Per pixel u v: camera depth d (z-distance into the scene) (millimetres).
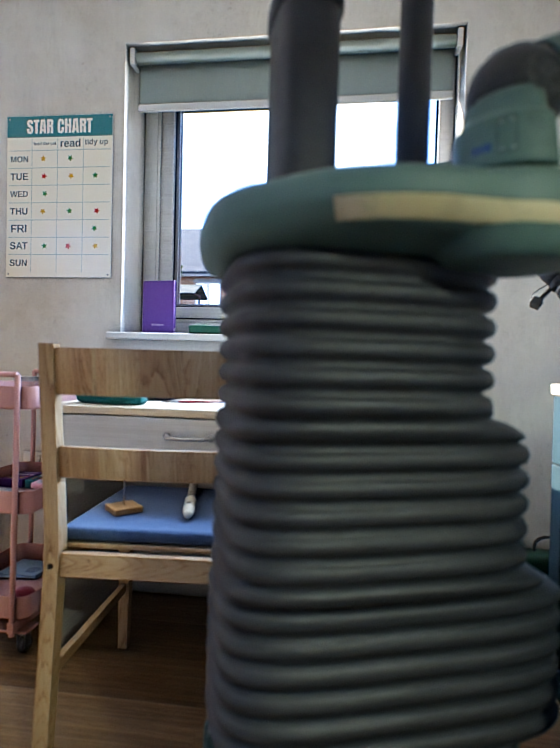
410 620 671
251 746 659
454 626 697
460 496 665
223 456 696
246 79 1910
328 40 697
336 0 700
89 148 1932
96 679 1393
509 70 565
